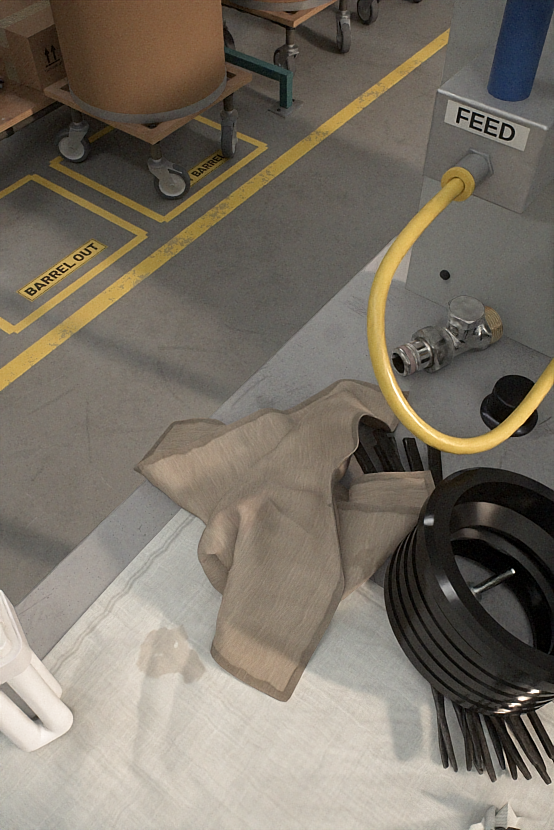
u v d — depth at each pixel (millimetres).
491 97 360
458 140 376
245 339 1707
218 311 1764
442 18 2713
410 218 1983
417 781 353
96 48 1732
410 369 494
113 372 1645
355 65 2498
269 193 2054
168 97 1828
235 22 2696
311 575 397
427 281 548
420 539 338
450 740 351
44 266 1866
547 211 450
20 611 407
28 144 2207
